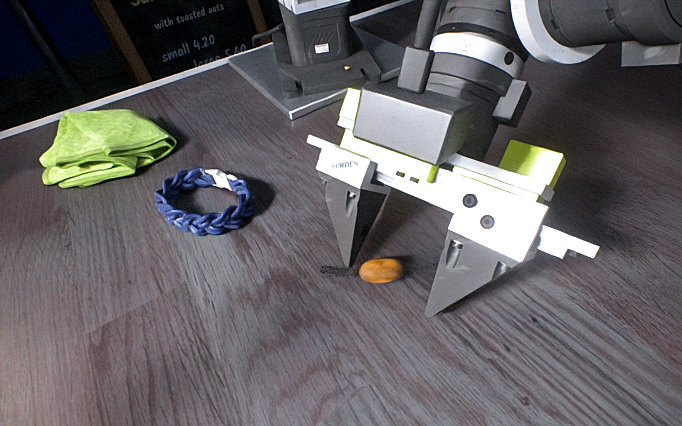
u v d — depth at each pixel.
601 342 0.228
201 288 0.283
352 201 0.258
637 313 0.239
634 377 0.213
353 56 0.503
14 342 0.265
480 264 0.202
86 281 0.298
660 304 0.242
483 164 0.199
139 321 0.268
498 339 0.235
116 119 0.407
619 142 0.360
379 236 0.304
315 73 0.477
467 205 0.201
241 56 0.563
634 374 0.214
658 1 0.126
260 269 0.291
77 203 0.368
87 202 0.368
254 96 0.493
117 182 0.387
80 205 0.366
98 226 0.342
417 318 0.250
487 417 0.205
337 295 0.268
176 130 0.449
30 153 0.442
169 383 0.234
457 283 0.215
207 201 0.353
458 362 0.227
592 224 0.293
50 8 2.174
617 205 0.304
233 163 0.392
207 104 0.489
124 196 0.369
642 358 0.220
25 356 0.256
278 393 0.224
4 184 0.402
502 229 0.191
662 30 0.133
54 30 2.238
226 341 0.251
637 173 0.328
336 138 0.408
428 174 0.205
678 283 0.251
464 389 0.216
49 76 2.350
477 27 0.200
